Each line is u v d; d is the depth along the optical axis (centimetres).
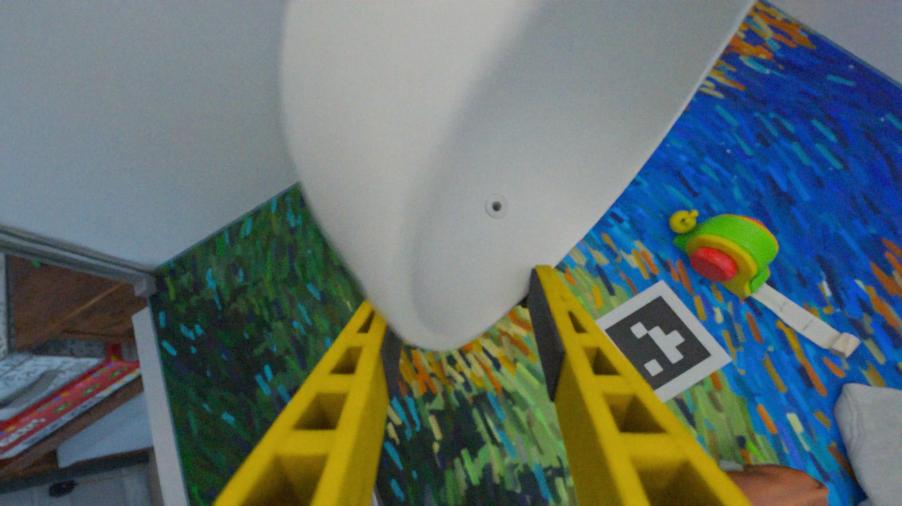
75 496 115.1
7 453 90.7
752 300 35.9
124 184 39.6
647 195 41.6
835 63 42.6
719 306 36.3
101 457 116.1
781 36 45.1
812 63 43.1
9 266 74.9
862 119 39.8
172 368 45.9
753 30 46.2
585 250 40.8
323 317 44.3
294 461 5.2
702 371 34.7
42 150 33.2
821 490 25.0
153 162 39.3
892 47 39.3
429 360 40.1
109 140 35.3
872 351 32.7
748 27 46.5
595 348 6.8
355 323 7.5
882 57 40.4
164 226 46.8
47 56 28.2
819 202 37.8
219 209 49.1
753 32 46.1
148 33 30.2
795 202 38.2
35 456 96.7
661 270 38.5
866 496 29.6
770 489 25.8
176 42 31.6
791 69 43.4
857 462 29.2
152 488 134.0
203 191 45.5
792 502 25.0
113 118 33.9
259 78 37.7
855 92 41.0
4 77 28.0
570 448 6.5
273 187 50.7
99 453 113.8
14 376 72.9
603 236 41.0
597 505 5.2
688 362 35.2
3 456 90.8
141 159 38.3
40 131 31.9
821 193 38.1
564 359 6.8
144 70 32.1
